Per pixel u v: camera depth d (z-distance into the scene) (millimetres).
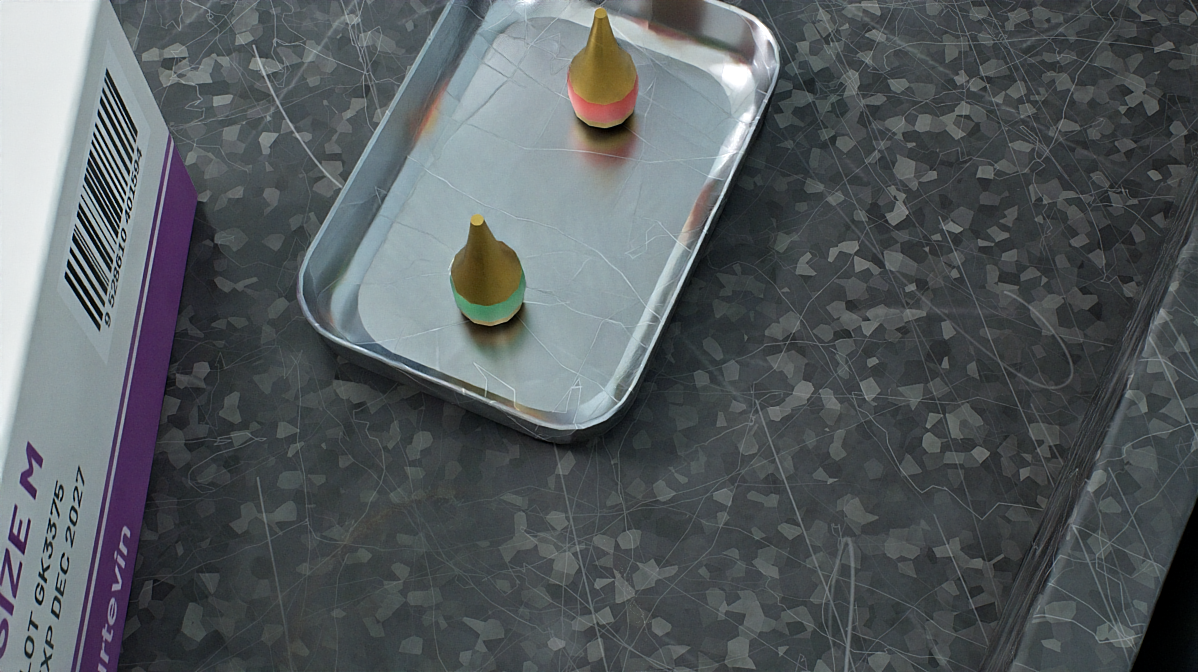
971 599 332
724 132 374
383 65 384
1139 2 387
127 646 331
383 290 360
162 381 349
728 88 378
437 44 371
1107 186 368
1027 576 303
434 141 374
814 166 372
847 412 348
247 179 373
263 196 371
